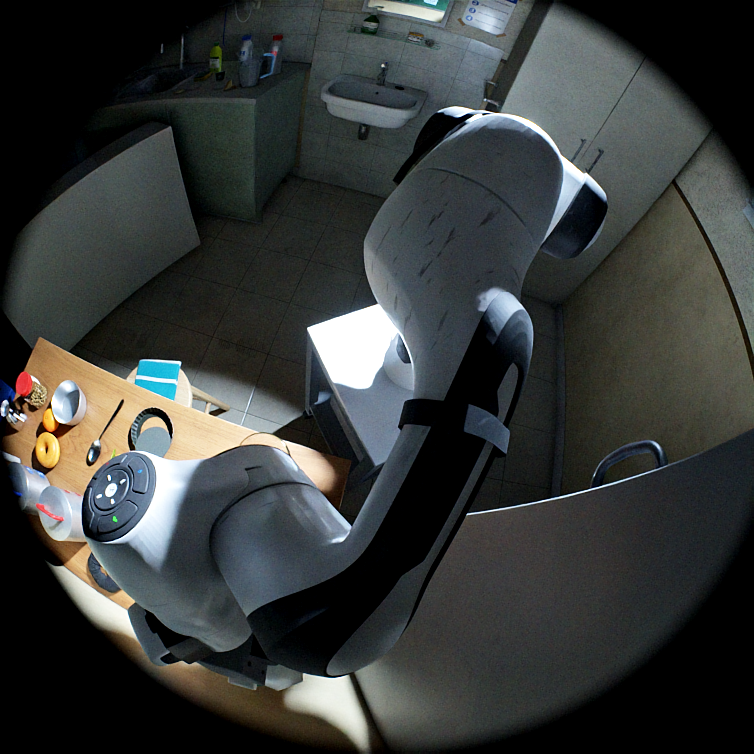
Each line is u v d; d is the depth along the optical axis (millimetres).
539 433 1784
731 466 115
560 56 848
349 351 933
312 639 130
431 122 305
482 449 177
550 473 1699
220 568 181
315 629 132
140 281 1547
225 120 1271
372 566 147
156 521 146
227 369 1571
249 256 1860
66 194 874
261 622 140
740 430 669
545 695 153
